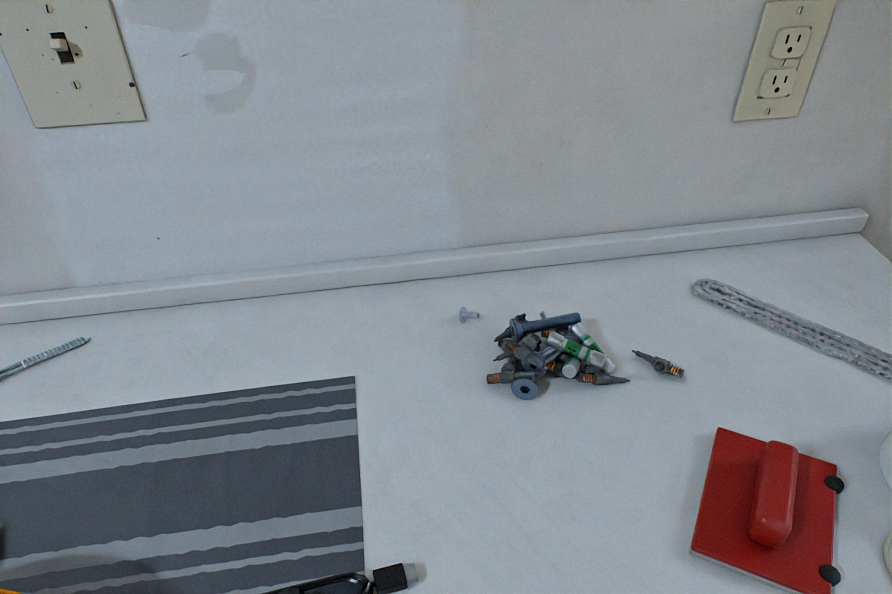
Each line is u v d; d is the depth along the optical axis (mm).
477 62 603
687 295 703
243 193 645
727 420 575
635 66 631
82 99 562
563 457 547
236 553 484
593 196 716
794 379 611
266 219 666
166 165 614
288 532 496
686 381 610
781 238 773
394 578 459
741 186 740
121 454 551
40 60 538
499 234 727
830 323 669
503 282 722
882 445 548
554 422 575
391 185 666
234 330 666
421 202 683
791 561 466
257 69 574
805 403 589
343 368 625
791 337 654
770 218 768
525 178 688
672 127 679
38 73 544
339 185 656
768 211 769
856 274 729
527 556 482
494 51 599
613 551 484
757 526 464
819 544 475
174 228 656
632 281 722
